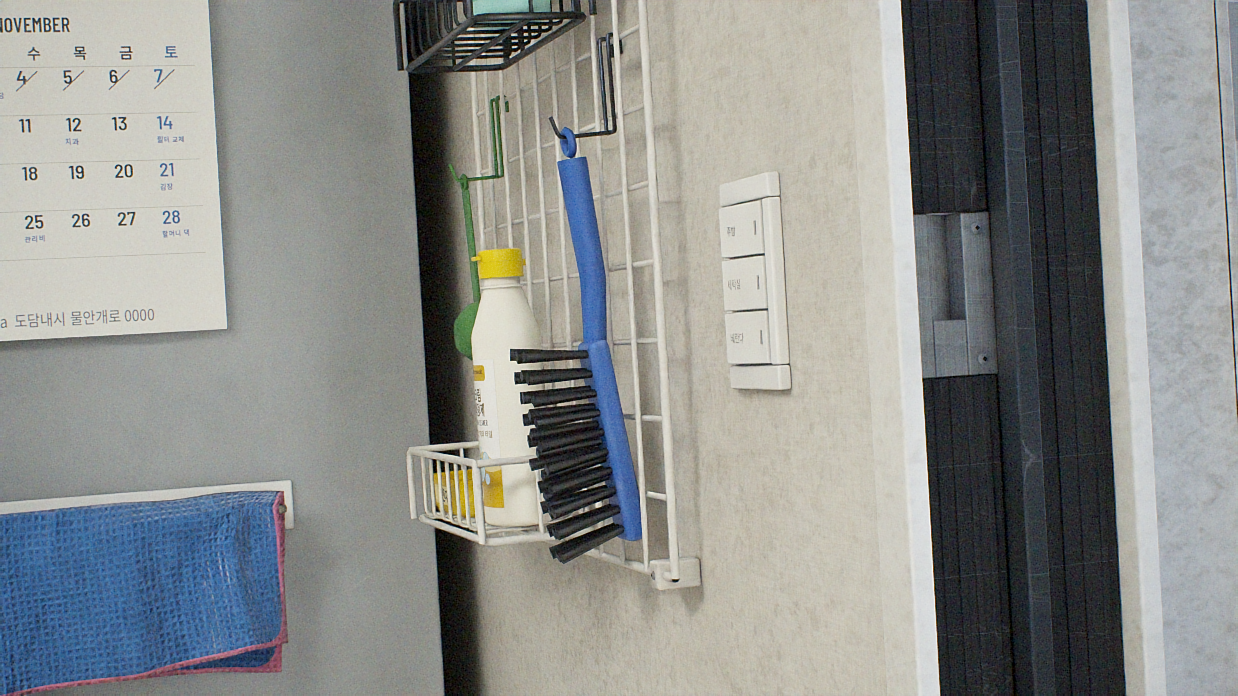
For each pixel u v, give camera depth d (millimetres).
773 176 1051
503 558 1709
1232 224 989
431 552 1739
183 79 1661
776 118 1053
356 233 1721
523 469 1317
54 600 1572
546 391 1241
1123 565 941
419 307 1739
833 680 1023
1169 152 977
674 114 1211
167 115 1657
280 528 1634
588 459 1235
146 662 1595
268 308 1696
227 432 1684
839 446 998
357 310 1721
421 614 1736
